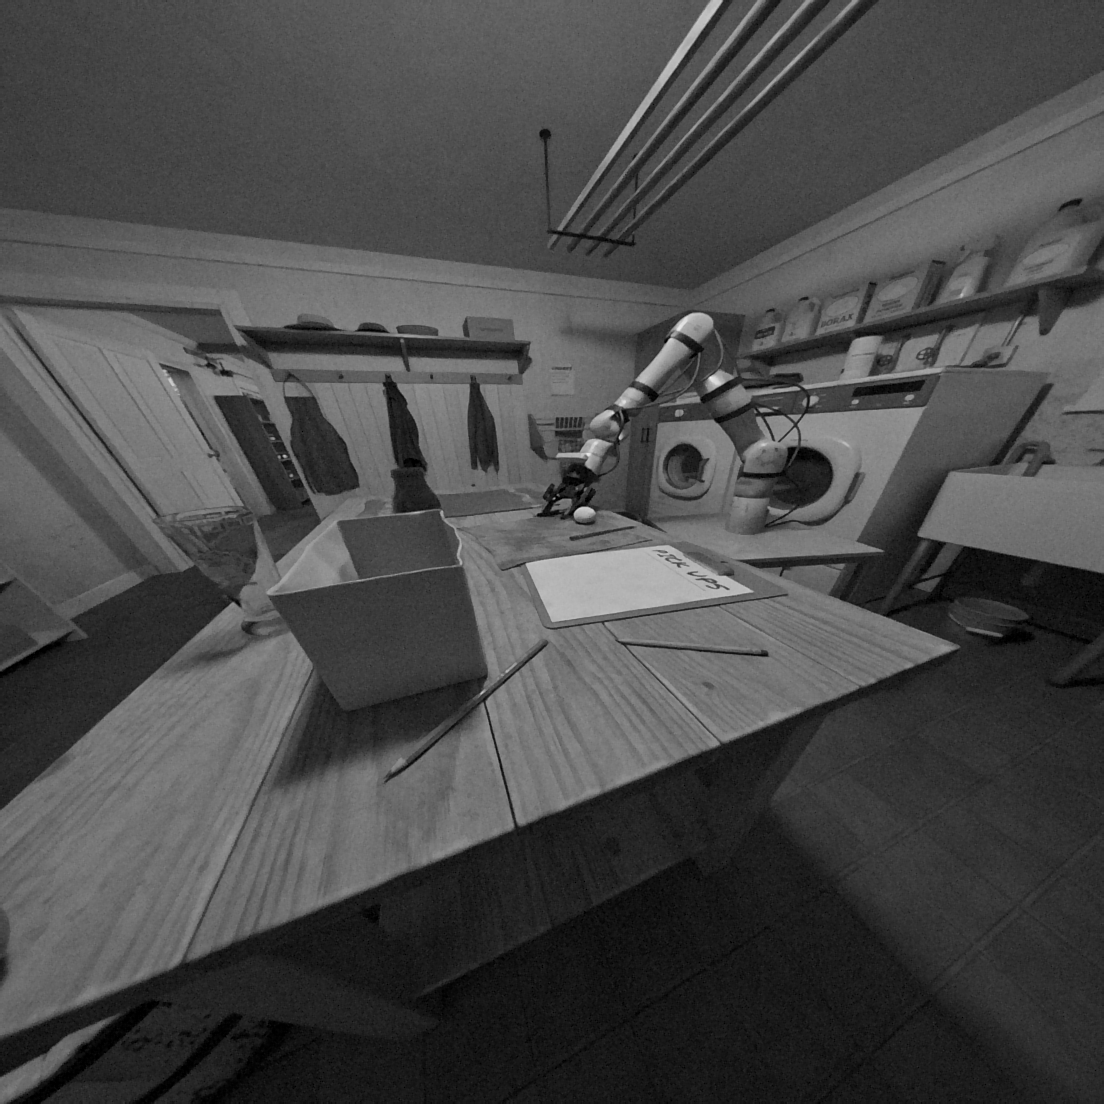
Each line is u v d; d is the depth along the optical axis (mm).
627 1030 507
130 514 2154
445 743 229
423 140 1226
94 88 1009
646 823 621
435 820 183
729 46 729
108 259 1651
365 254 1942
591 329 2544
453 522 811
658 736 228
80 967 136
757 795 484
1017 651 1292
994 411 1222
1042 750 908
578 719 244
